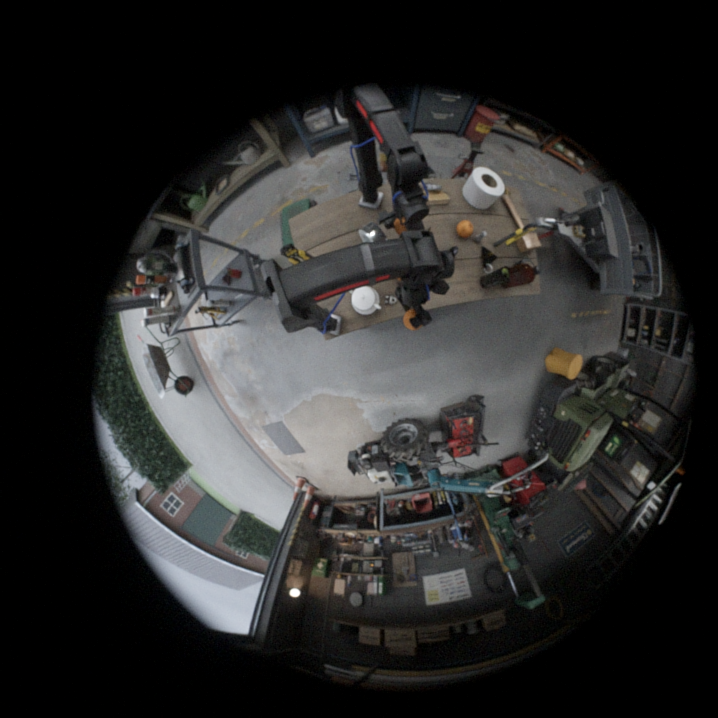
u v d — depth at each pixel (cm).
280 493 274.4
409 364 148.0
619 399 79.5
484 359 148.6
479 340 139.3
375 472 142.2
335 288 16.4
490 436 203.3
